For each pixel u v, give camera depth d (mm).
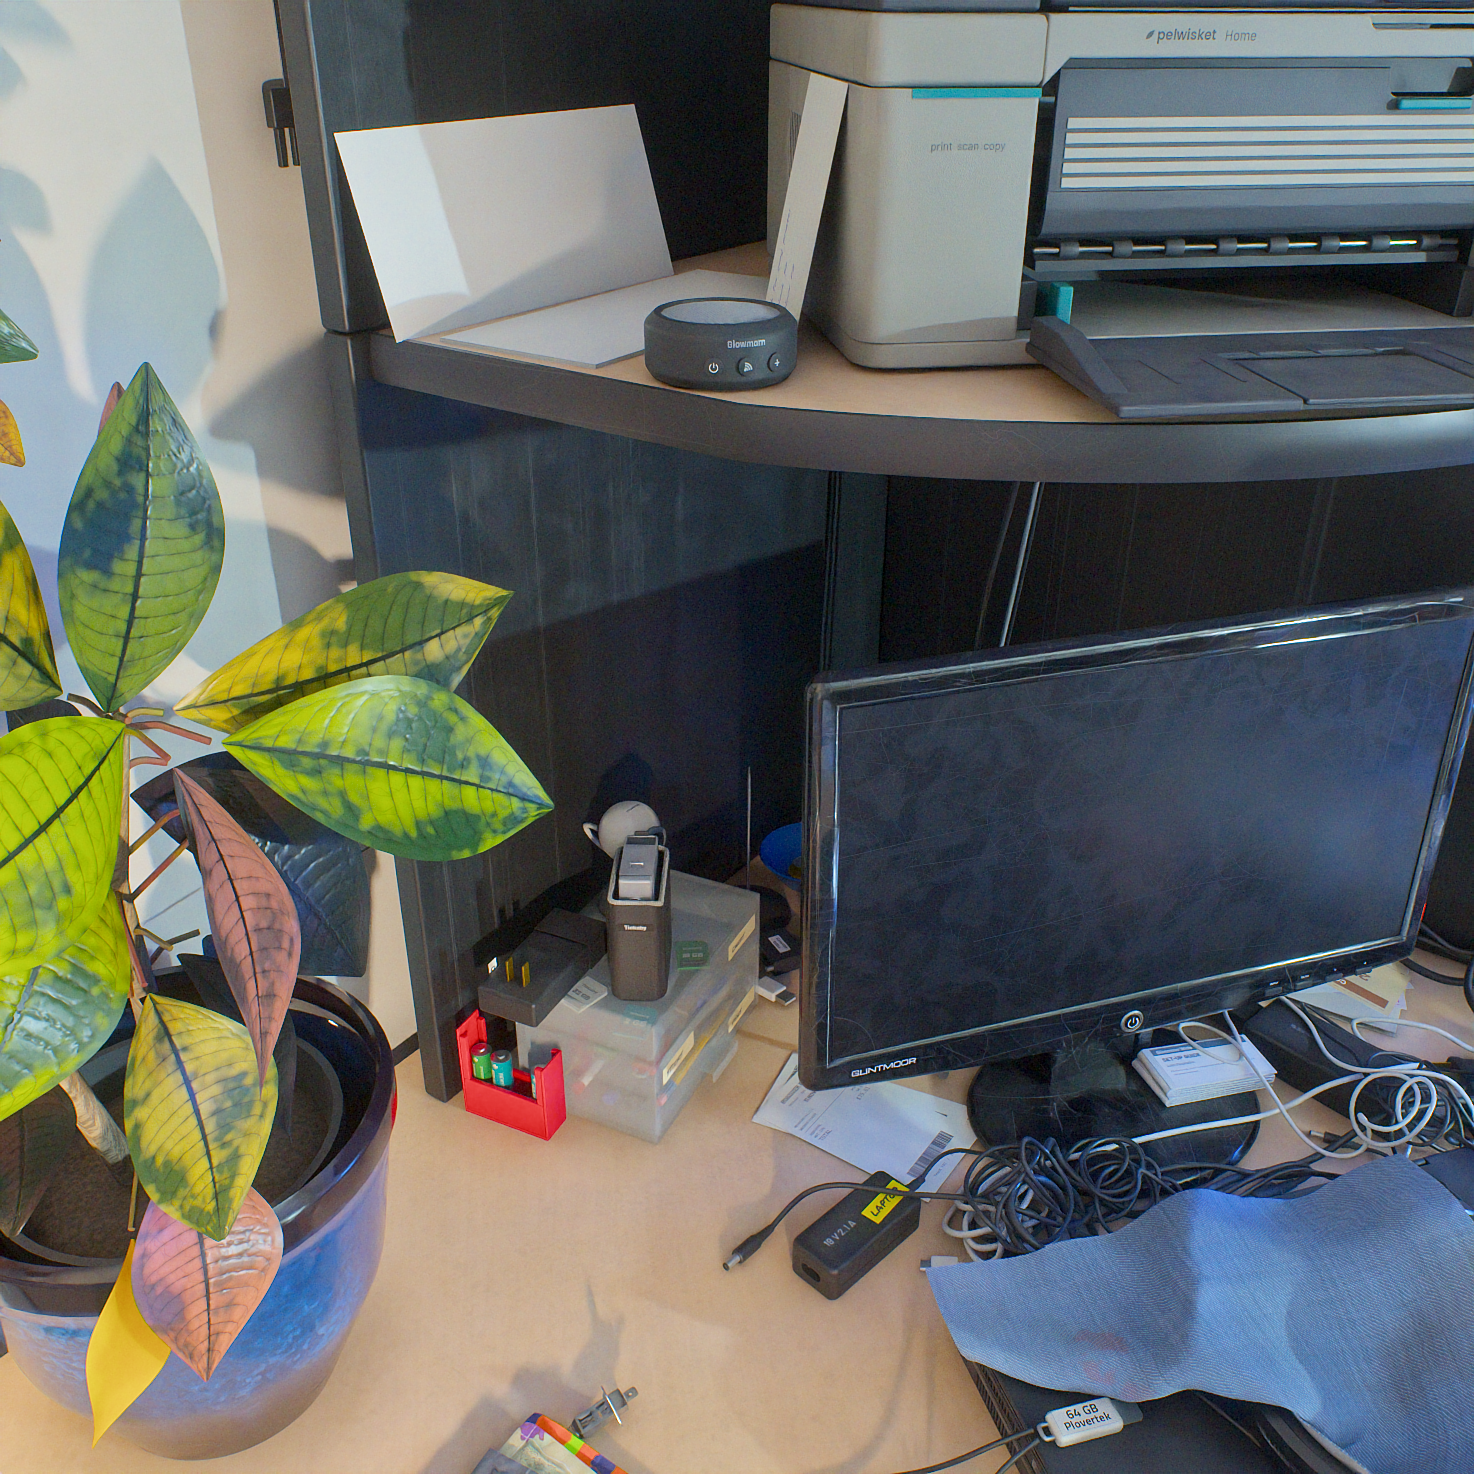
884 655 1382
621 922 916
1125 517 1180
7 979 498
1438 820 975
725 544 1107
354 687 583
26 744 470
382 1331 842
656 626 1060
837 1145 975
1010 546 1254
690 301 689
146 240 729
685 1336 839
